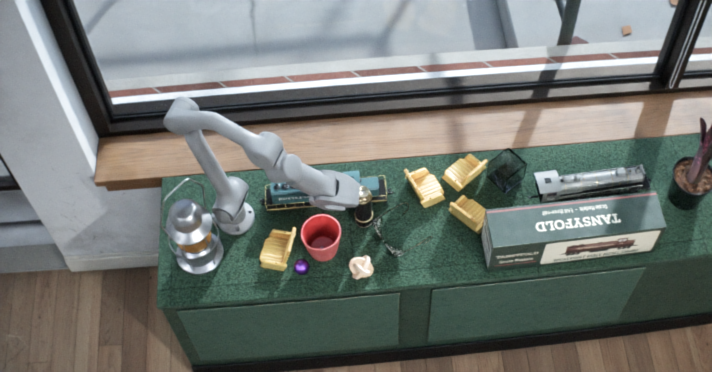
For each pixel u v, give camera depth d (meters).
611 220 2.311
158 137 2.601
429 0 3.739
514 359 2.834
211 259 2.344
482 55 2.850
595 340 2.876
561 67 2.826
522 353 2.847
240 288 2.327
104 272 2.972
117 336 2.838
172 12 3.674
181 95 2.726
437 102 2.675
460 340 2.754
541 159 2.587
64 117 2.298
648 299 2.675
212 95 2.672
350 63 2.818
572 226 2.298
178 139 2.598
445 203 2.494
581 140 2.630
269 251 2.384
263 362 2.714
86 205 2.660
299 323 2.498
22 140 2.355
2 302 2.888
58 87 2.235
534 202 2.502
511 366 2.820
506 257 2.313
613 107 2.705
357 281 2.348
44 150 2.405
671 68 2.660
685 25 2.516
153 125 2.602
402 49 3.577
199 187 2.504
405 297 2.445
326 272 2.361
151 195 2.656
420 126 2.645
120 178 2.514
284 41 3.589
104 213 2.709
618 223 2.306
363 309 2.466
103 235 2.817
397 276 2.360
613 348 2.860
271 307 2.392
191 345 2.566
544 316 2.662
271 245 2.395
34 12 2.066
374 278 2.355
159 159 2.556
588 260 2.399
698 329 2.901
